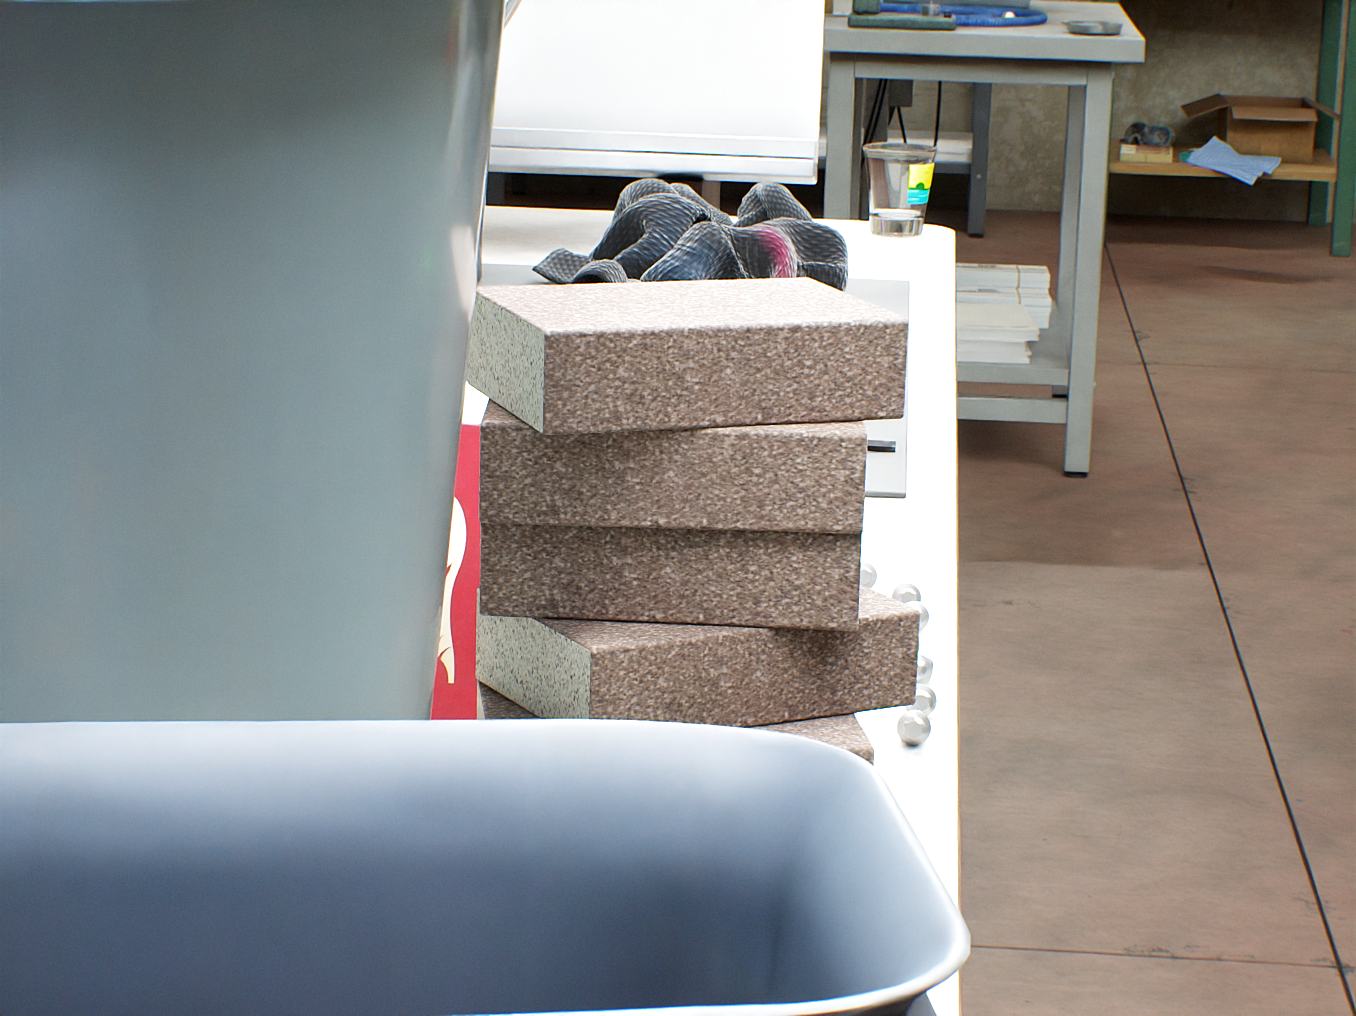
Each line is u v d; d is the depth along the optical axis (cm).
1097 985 334.1
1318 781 404.7
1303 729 426.7
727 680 82.9
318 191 62.5
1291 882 367.2
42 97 58.5
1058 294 641.8
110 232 59.8
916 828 92.7
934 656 110.8
